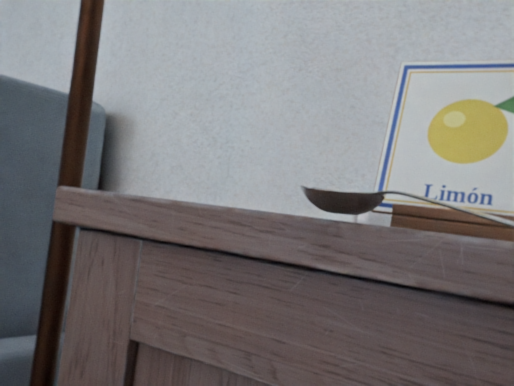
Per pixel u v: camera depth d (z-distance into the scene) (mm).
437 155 543
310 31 780
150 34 946
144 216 326
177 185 888
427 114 560
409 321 251
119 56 983
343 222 259
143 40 954
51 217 858
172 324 324
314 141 763
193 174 872
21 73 1129
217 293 309
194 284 318
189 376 324
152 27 945
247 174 818
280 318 286
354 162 729
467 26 667
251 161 816
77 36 566
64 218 363
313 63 774
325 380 270
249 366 294
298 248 270
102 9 572
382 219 702
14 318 826
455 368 239
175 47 914
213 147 856
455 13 676
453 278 230
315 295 277
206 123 867
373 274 249
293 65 791
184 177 882
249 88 828
